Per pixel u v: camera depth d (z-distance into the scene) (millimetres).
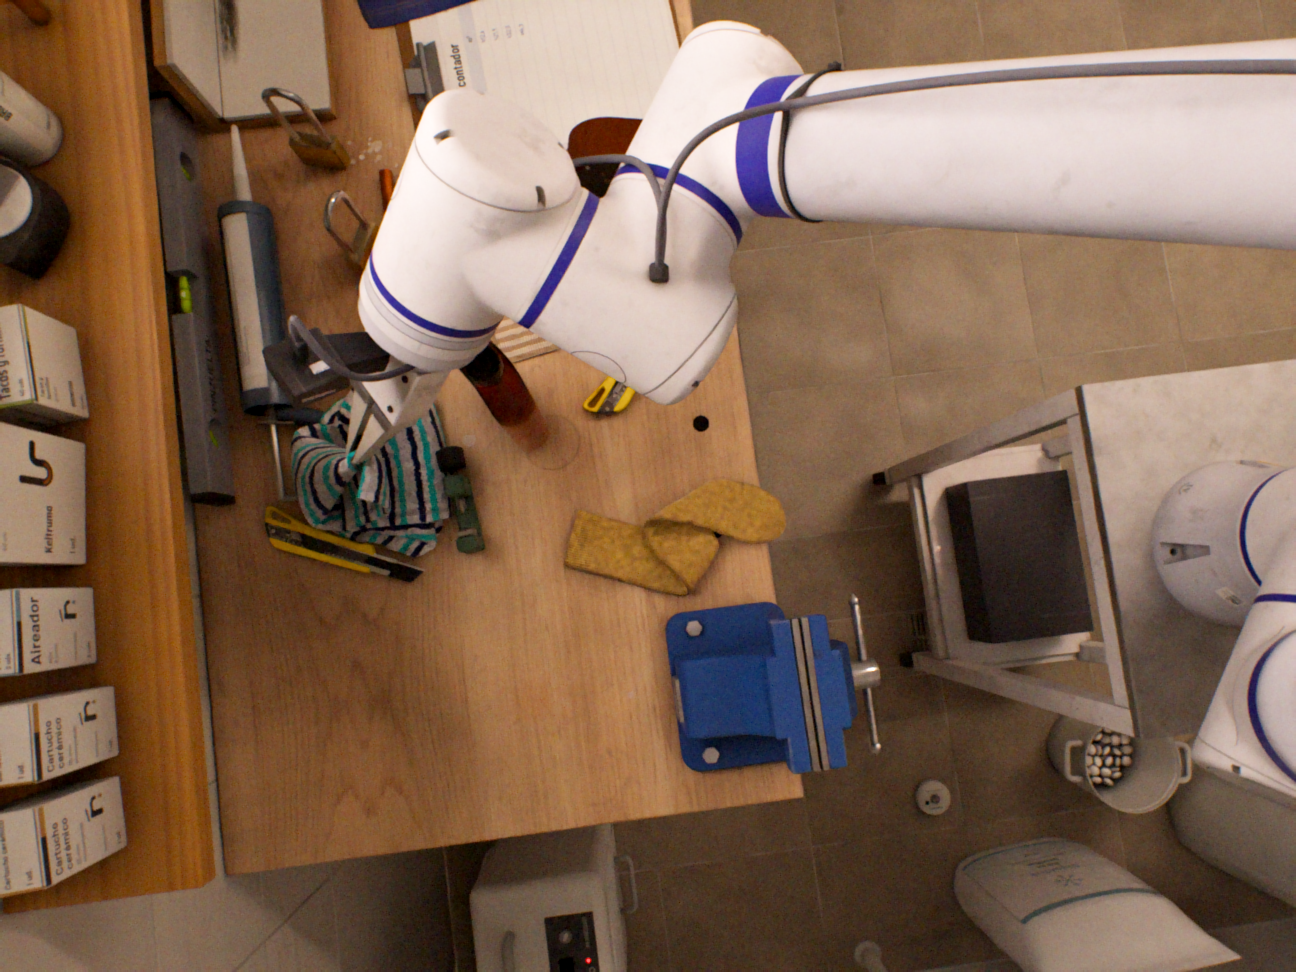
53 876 490
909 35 1858
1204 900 1709
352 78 912
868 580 1754
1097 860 1550
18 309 535
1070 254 1820
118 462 583
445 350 562
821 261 1811
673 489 879
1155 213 370
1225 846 1556
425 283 513
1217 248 1826
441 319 535
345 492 845
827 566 1756
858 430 1781
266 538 869
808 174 478
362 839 845
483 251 490
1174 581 928
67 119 604
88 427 585
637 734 857
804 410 1783
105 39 609
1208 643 942
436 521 868
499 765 853
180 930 757
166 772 566
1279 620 732
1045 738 1732
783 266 1809
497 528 873
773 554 1756
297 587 865
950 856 1709
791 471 1772
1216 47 351
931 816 1715
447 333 547
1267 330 1813
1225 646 942
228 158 903
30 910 558
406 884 1425
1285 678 639
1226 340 1809
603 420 884
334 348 560
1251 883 1556
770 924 1693
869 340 1798
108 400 587
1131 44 1863
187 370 830
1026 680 1216
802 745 735
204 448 824
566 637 864
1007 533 1442
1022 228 426
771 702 738
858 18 1859
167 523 580
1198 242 379
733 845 1705
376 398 648
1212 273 1821
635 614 867
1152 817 1721
